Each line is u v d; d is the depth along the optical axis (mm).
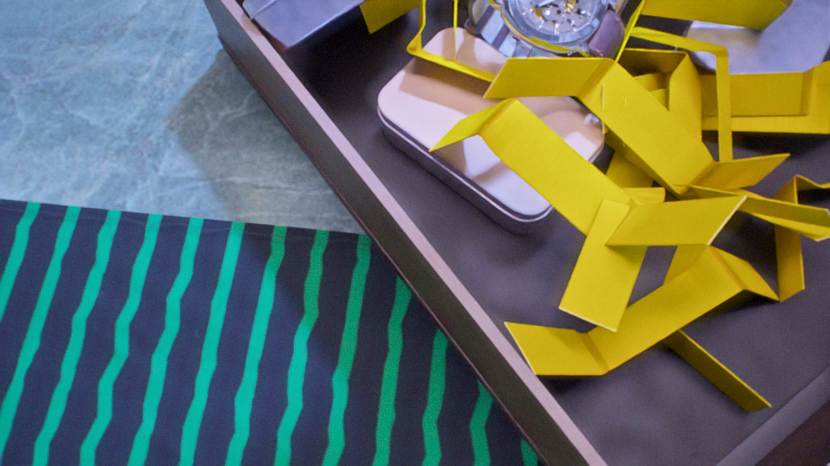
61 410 321
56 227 356
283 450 312
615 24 302
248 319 334
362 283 339
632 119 306
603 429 299
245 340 331
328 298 337
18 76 392
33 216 358
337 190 347
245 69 374
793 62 332
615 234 264
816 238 283
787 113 323
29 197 363
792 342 310
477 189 319
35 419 320
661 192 272
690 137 295
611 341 290
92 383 326
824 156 343
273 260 345
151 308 338
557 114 326
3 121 381
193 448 313
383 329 330
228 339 331
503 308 320
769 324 313
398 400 318
